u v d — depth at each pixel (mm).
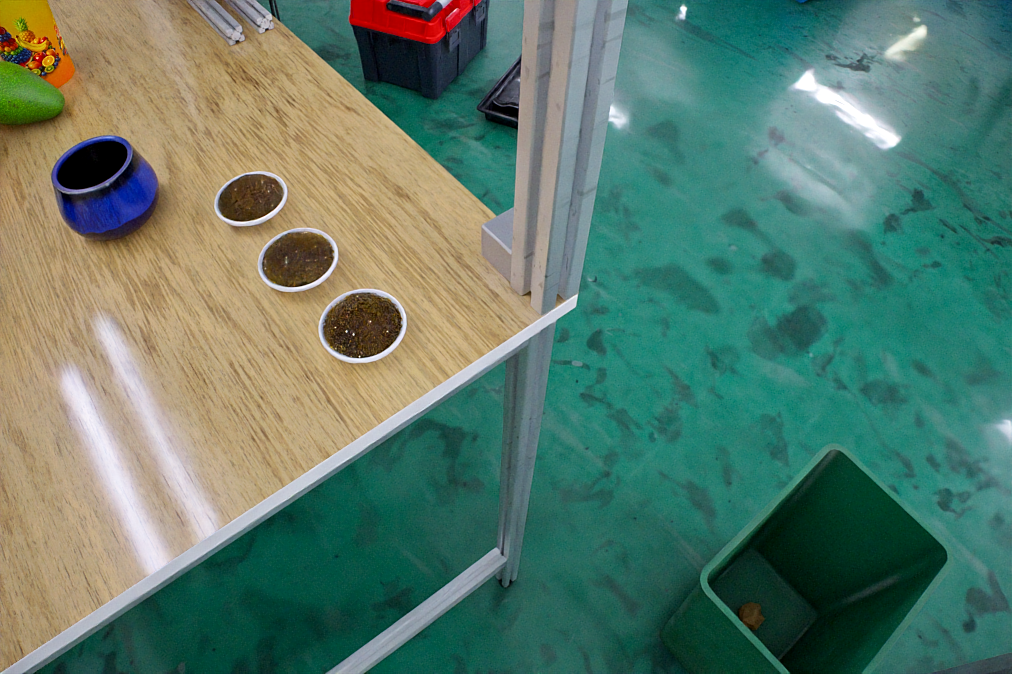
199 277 544
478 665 1196
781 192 1947
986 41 2579
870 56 2432
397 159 630
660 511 1380
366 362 482
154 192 561
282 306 529
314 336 513
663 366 1586
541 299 513
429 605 1056
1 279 538
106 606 393
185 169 620
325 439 464
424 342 513
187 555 418
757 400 1538
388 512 1365
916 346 1637
